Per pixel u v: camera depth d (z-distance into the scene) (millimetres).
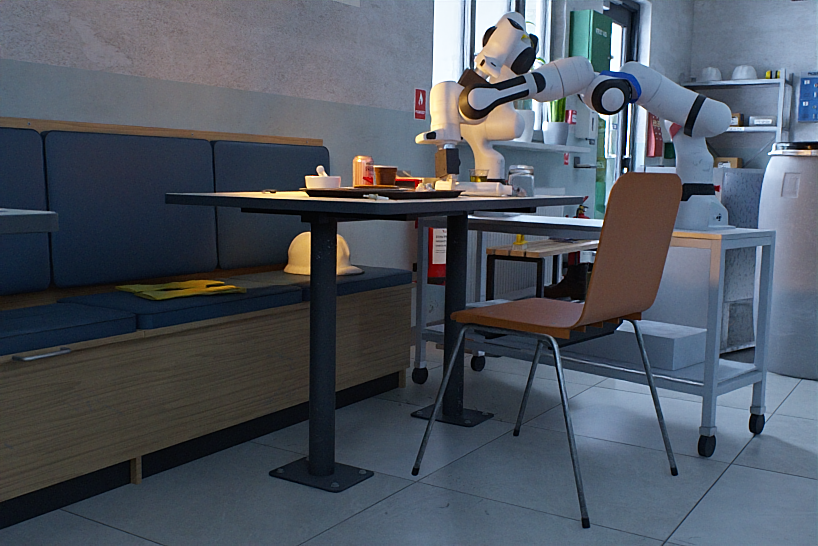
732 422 2959
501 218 3159
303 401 2793
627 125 6936
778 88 7518
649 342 2751
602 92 2547
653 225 2215
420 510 2130
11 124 2335
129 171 2620
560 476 2391
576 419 2957
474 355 3634
